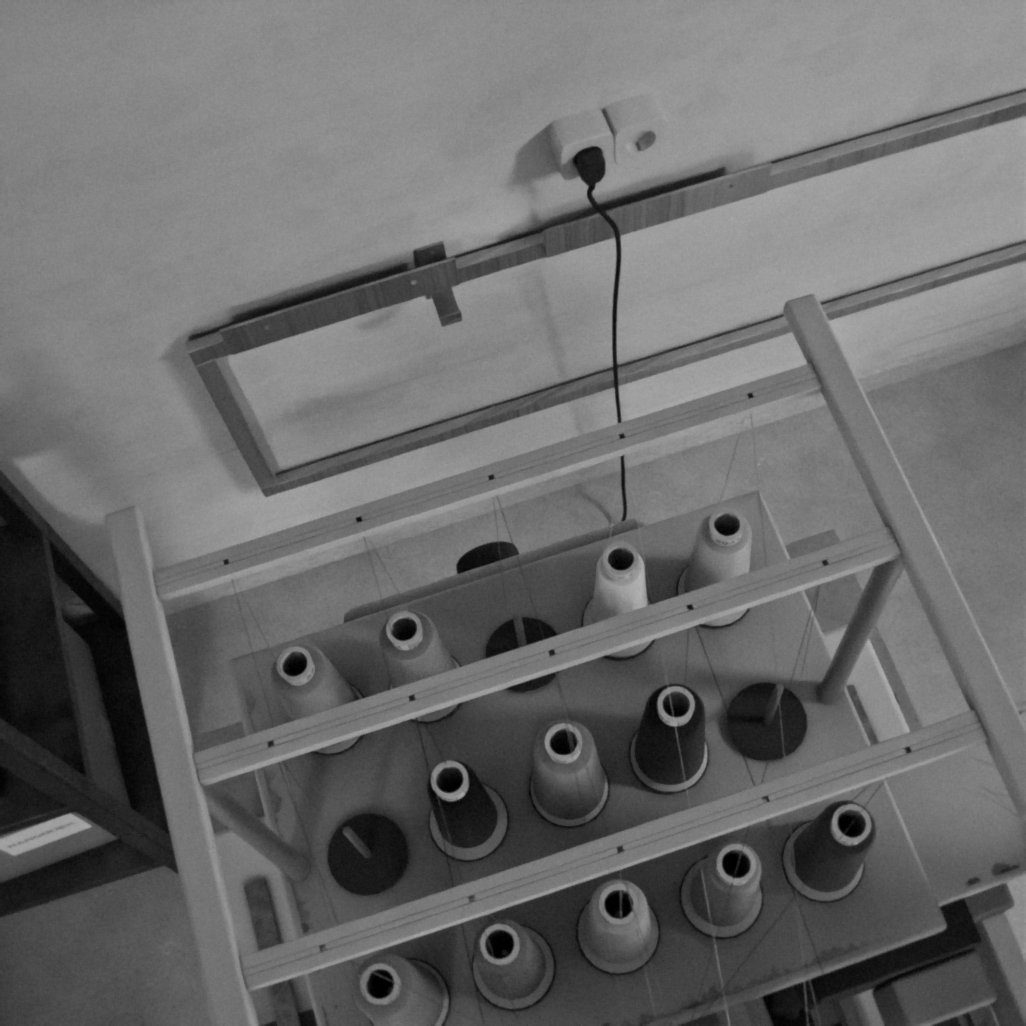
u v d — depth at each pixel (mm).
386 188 1712
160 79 1437
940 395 2647
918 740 667
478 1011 914
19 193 1517
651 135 1726
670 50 1646
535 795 952
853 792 957
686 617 702
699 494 2595
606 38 1594
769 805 660
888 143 1906
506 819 960
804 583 705
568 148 1682
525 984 865
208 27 1396
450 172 1723
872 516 2552
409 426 2254
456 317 1861
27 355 1776
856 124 1895
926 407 2638
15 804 1900
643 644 1005
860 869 928
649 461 2631
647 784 963
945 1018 964
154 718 697
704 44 1655
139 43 1385
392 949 934
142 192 1580
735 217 2009
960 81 1877
